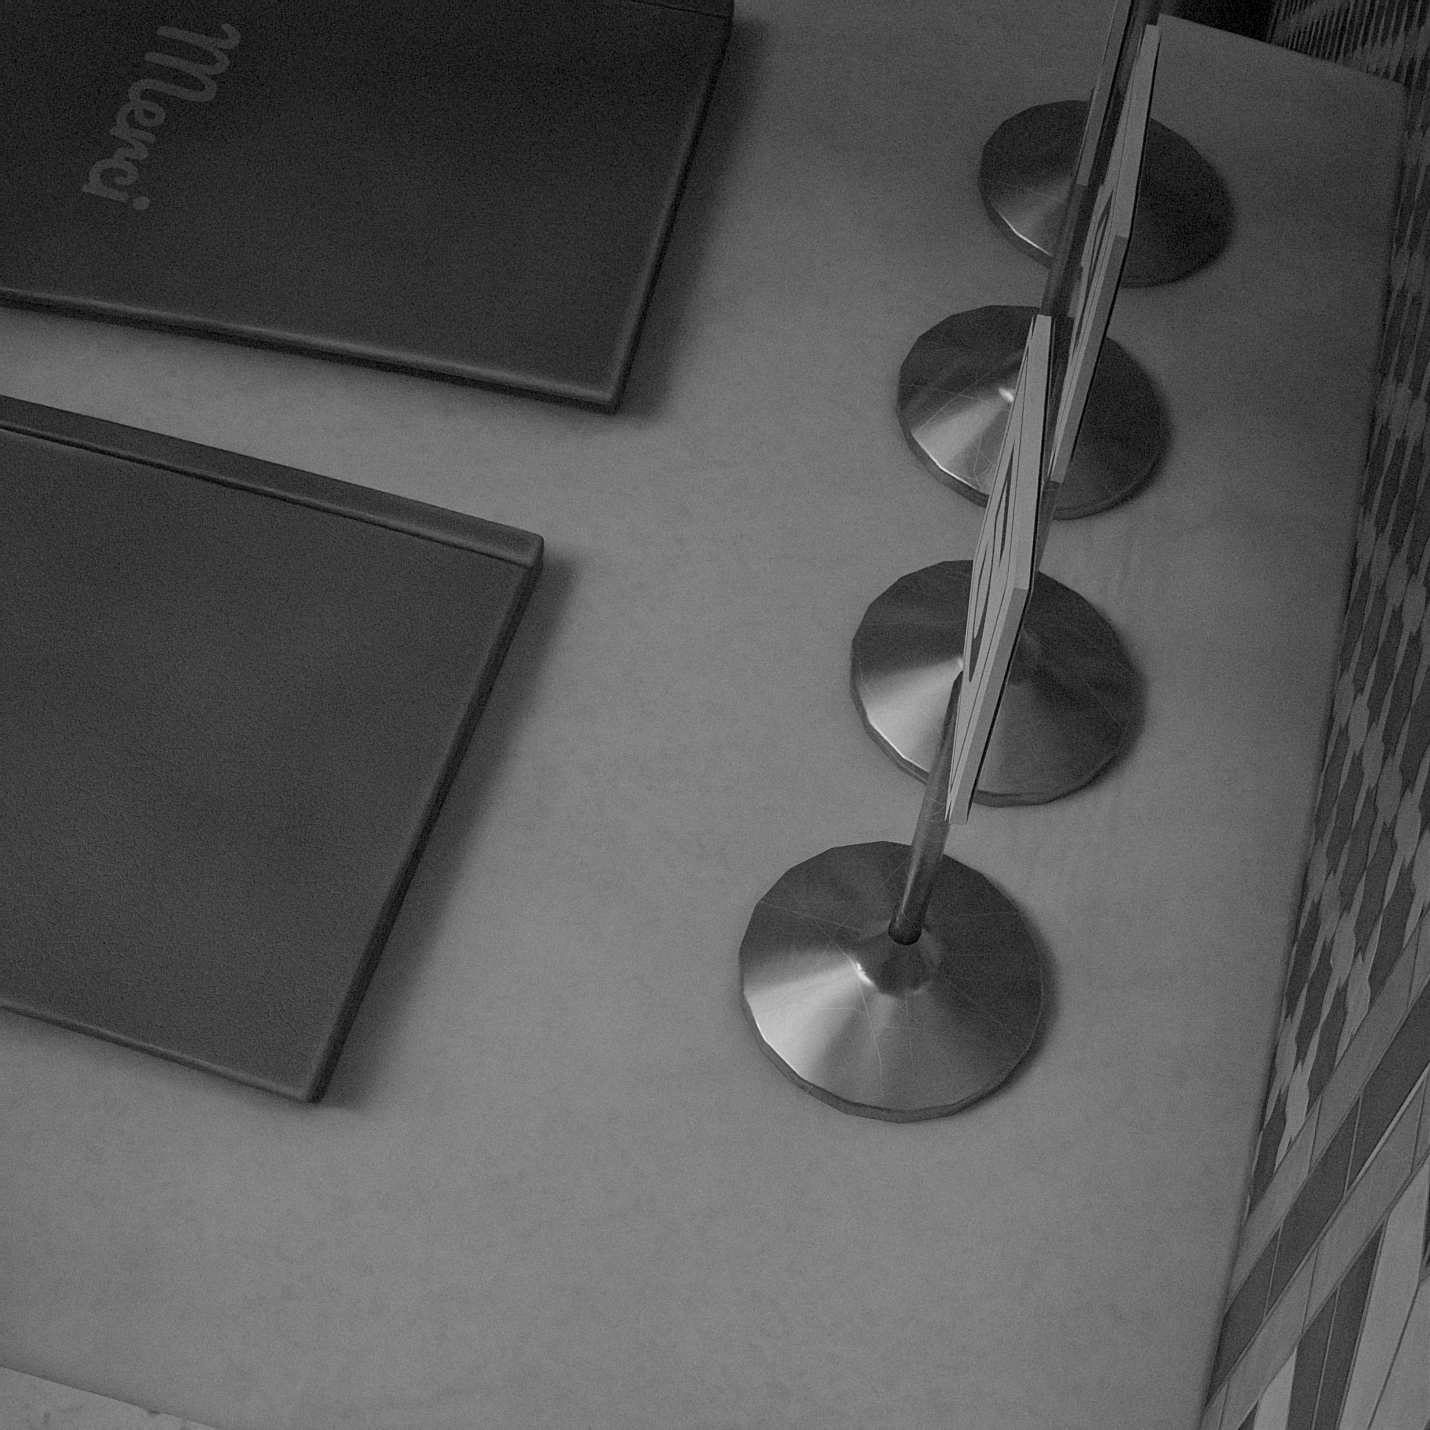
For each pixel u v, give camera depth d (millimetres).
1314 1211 453
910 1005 530
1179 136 622
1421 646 472
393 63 618
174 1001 530
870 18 640
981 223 615
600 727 564
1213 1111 535
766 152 622
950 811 444
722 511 584
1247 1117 535
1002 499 419
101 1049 539
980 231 614
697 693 567
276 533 568
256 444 590
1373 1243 398
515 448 590
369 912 536
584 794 559
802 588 577
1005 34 639
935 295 607
